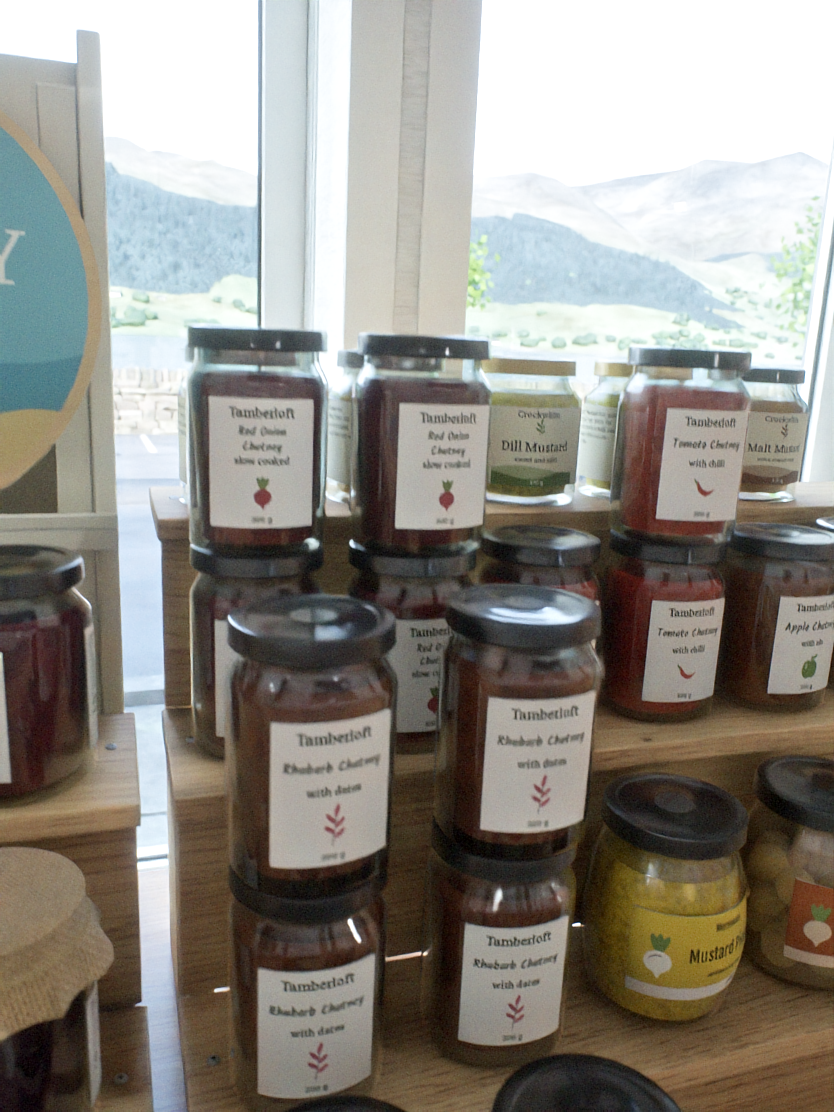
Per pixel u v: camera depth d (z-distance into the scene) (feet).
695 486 1.507
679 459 1.497
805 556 1.611
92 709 1.320
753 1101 1.390
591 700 1.177
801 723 1.650
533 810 1.175
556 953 1.249
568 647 1.137
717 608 1.591
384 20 3.177
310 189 3.842
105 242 1.475
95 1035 1.127
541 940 1.229
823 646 1.670
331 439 1.711
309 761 1.047
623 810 1.354
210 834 1.335
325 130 3.549
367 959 1.144
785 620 1.632
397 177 3.318
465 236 3.450
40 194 1.396
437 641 1.406
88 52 1.469
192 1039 1.301
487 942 1.217
